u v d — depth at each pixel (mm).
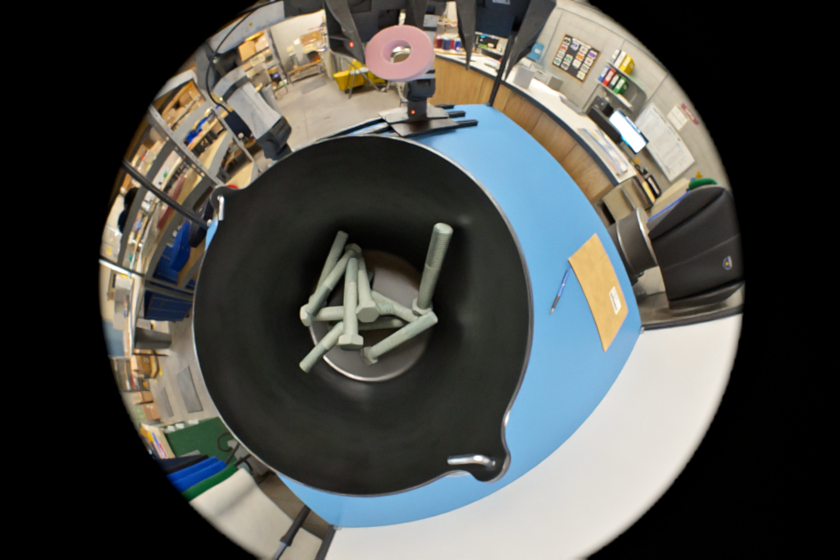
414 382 243
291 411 144
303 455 96
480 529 116
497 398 107
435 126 420
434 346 283
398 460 108
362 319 225
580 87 869
